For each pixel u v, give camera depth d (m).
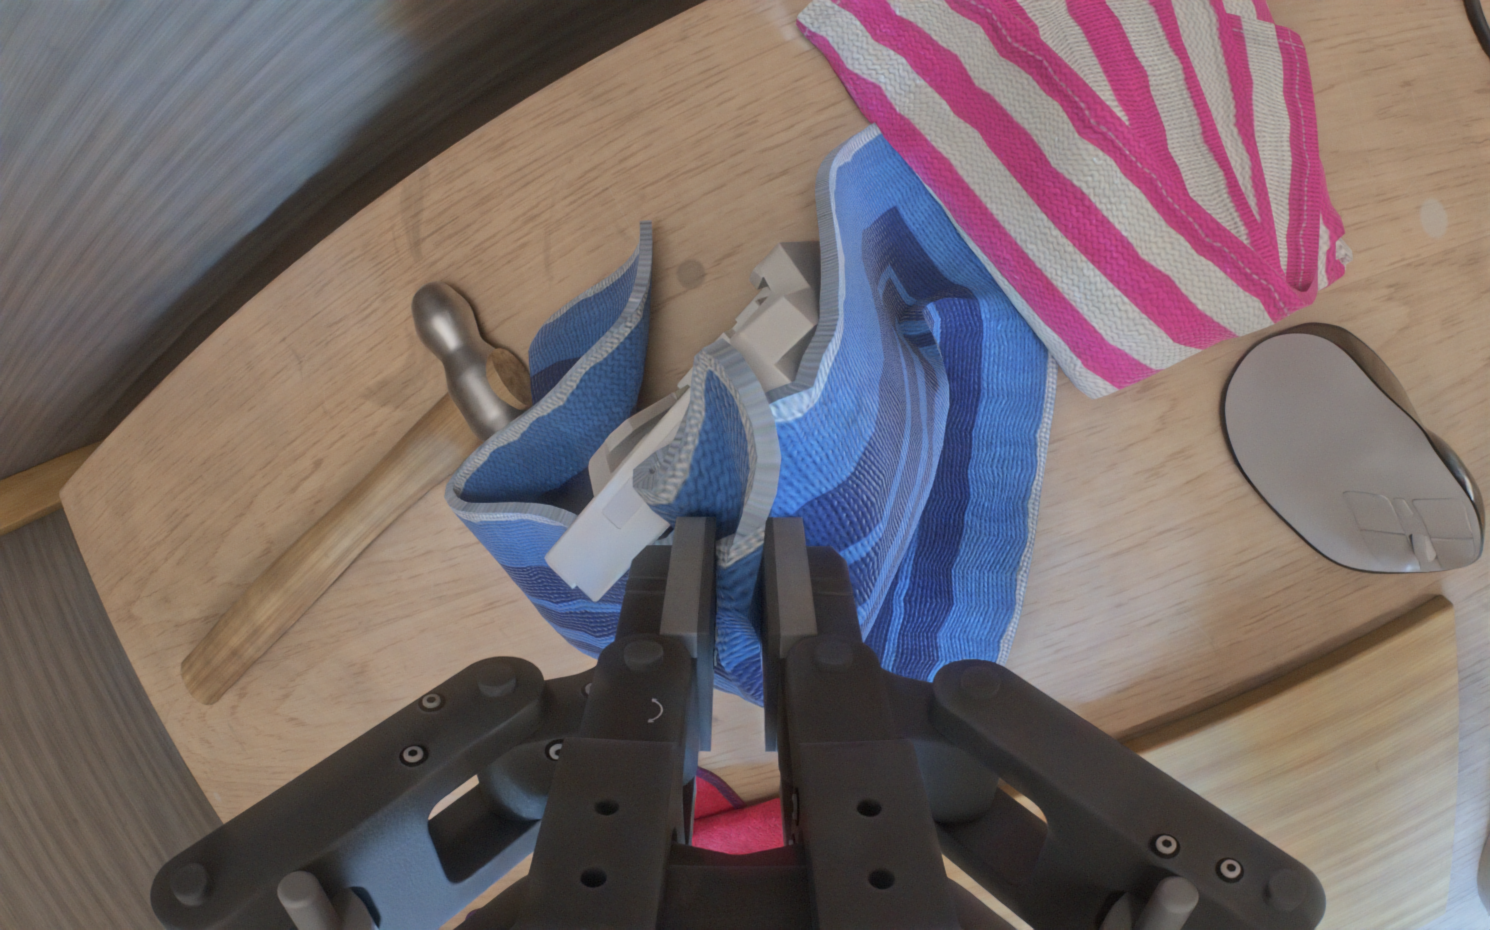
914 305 0.249
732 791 0.338
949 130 0.226
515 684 0.099
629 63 0.258
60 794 0.410
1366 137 0.201
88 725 0.456
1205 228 0.198
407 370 0.316
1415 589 0.241
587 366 0.243
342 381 0.325
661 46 0.253
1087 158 0.199
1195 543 0.262
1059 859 0.086
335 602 0.365
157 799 0.493
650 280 0.254
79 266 0.244
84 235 0.225
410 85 0.283
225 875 0.067
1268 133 0.196
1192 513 0.259
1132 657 0.280
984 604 0.271
